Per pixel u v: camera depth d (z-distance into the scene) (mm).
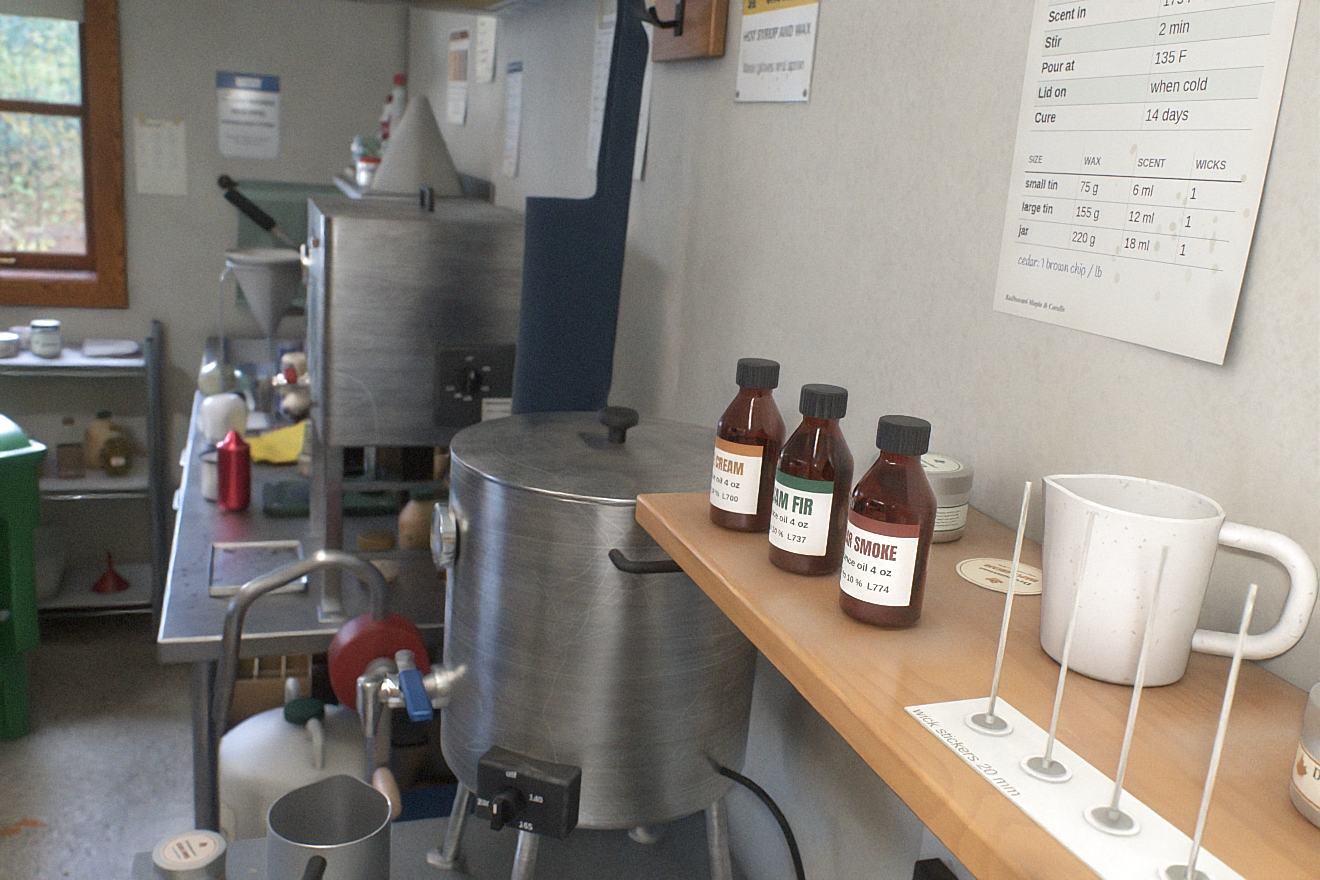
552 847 1248
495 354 1719
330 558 1436
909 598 604
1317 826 450
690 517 762
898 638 597
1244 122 611
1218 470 630
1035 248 773
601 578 896
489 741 961
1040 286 768
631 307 1579
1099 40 713
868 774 988
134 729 3062
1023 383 787
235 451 2157
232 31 3494
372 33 3620
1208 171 634
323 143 3657
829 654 572
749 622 625
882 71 956
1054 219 754
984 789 460
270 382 1838
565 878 1198
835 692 536
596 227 1341
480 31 2549
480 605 944
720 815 1021
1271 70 595
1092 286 721
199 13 3453
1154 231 671
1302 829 450
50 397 3595
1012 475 799
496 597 929
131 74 3438
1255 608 608
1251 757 503
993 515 820
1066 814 444
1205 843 435
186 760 2939
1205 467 639
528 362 1361
